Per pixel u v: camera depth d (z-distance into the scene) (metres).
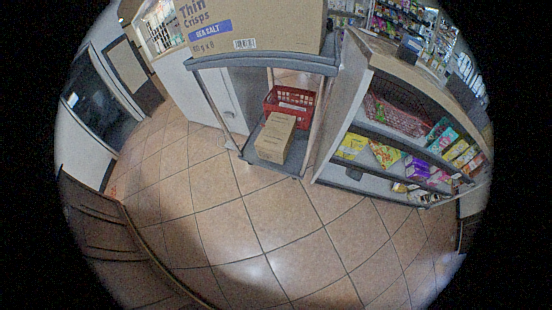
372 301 0.316
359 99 0.265
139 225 0.741
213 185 0.974
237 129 1.151
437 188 0.372
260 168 1.026
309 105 1.127
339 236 0.700
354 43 0.295
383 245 0.582
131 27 1.388
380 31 0.955
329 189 0.888
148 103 1.533
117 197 0.886
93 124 1.417
